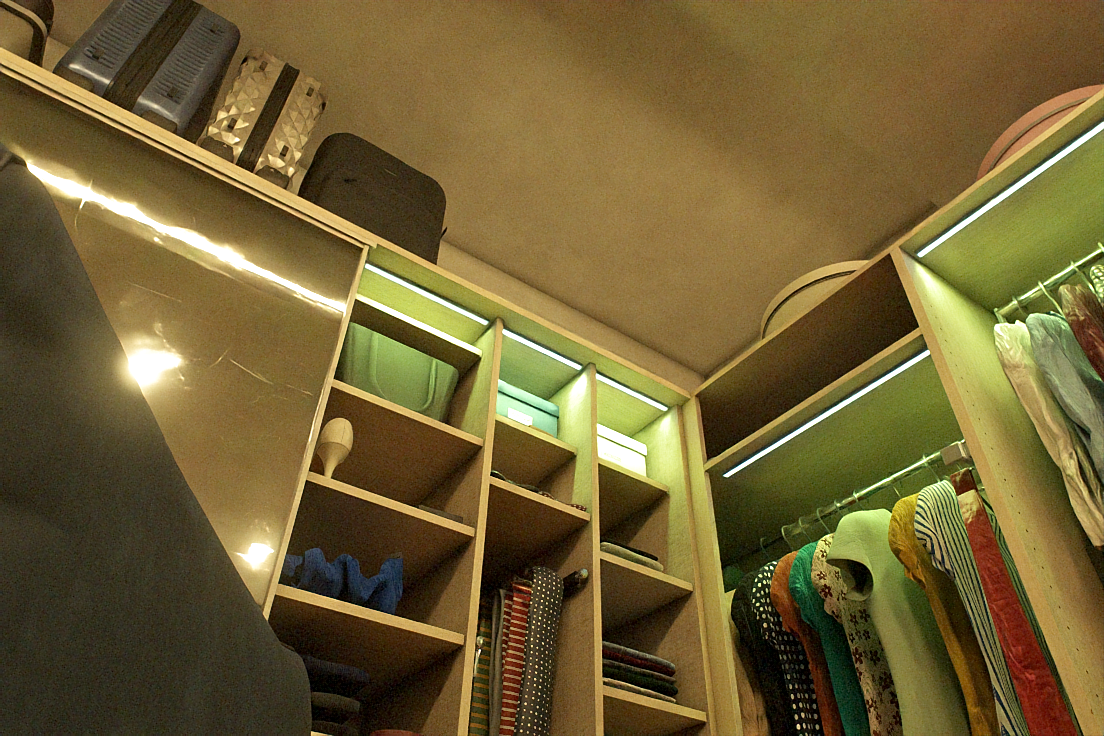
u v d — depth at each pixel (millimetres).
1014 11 1621
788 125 2215
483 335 1875
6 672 209
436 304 1816
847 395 1664
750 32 1669
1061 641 1094
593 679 1447
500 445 1815
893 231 2498
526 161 2329
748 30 1665
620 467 1898
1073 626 1140
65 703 227
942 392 1650
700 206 2441
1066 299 1356
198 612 339
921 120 1819
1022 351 1438
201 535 354
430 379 1687
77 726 232
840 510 1865
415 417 1540
